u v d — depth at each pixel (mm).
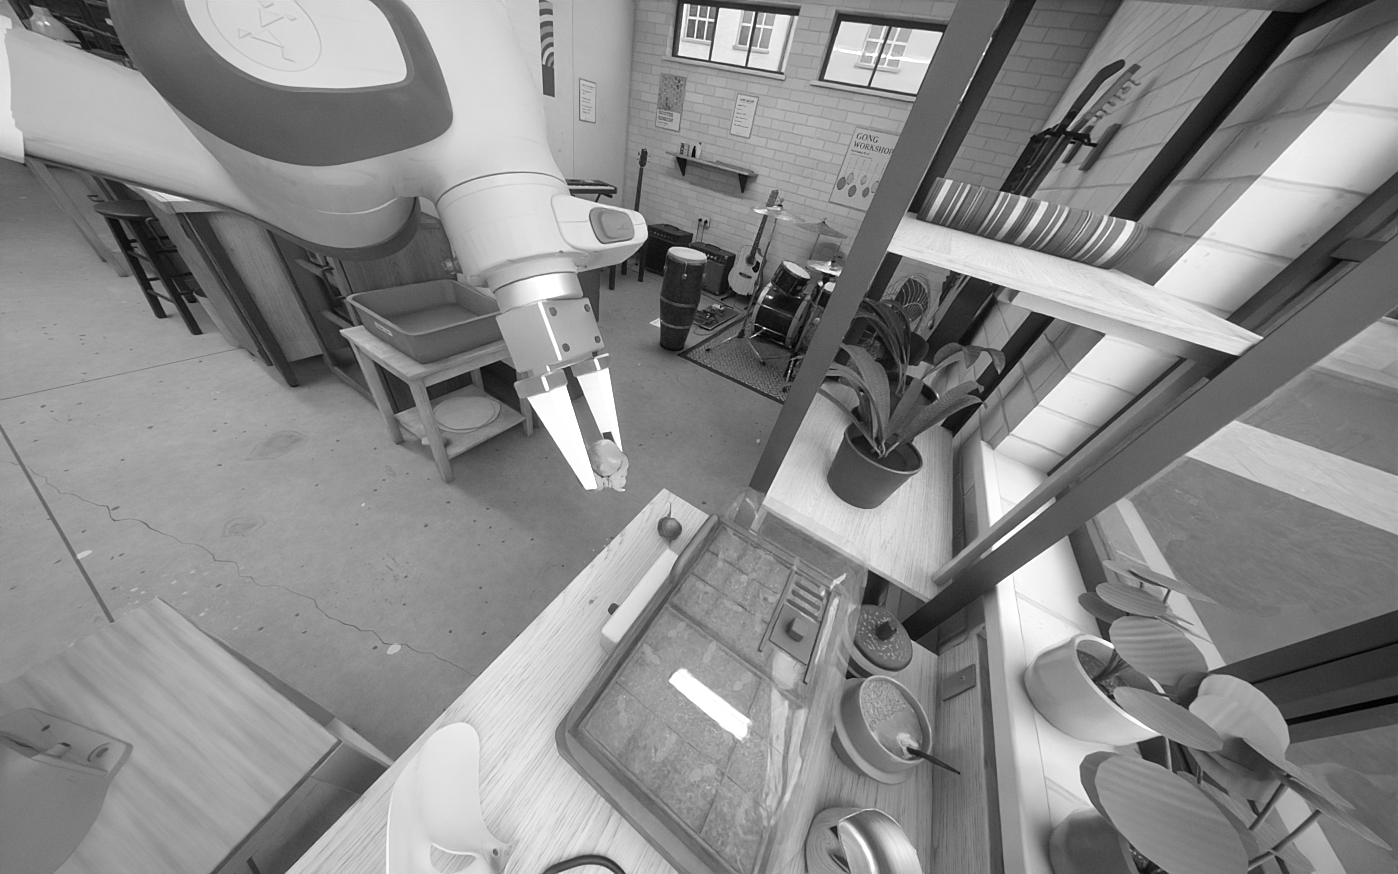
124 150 208
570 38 3300
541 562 1449
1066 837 290
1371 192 449
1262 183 483
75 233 2721
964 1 290
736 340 3400
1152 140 843
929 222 675
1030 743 369
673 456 2054
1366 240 432
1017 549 465
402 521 1474
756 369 3029
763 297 3274
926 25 2830
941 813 407
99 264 2469
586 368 310
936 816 412
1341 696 288
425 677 1109
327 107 166
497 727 409
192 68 148
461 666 1146
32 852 354
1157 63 1079
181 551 1248
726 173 3948
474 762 381
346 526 1417
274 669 1061
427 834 304
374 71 173
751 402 2636
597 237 254
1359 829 214
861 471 644
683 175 4167
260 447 1615
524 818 362
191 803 413
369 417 1865
